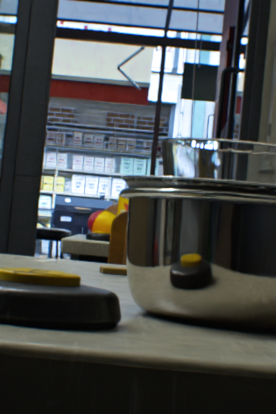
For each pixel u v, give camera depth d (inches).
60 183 588.67
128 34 410.51
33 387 13.28
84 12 398.91
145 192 18.14
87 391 13.28
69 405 13.28
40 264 34.88
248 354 14.30
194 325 17.92
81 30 410.38
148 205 18.34
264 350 14.98
